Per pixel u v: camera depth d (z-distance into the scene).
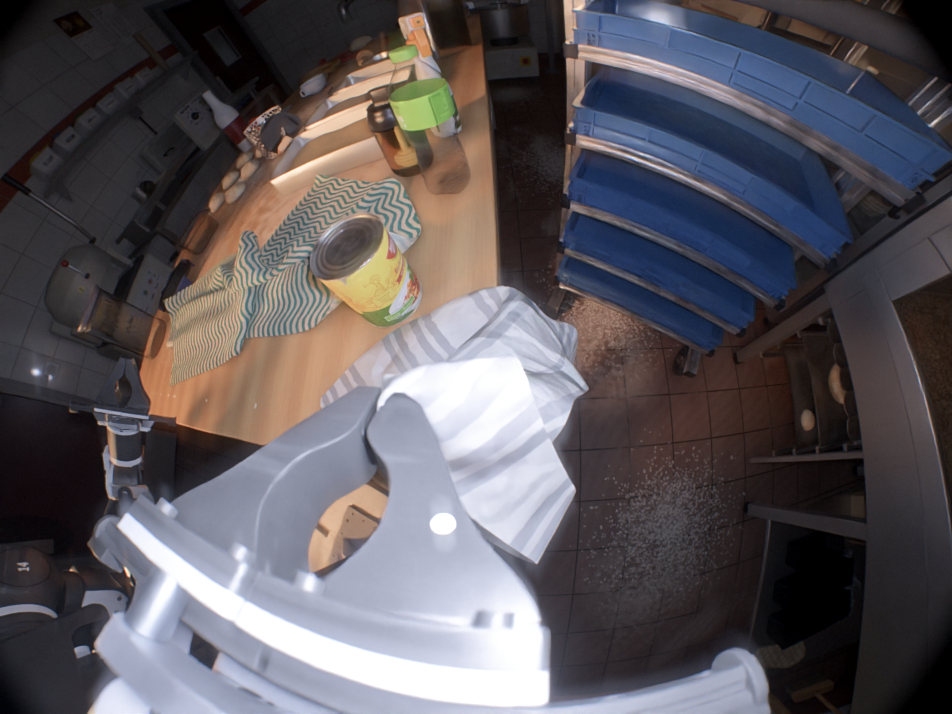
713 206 0.520
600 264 0.737
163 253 1.403
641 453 0.982
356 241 0.232
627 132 0.370
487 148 0.379
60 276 0.493
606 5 0.252
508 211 1.446
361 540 0.645
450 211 0.349
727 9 0.435
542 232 1.362
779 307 0.418
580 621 0.816
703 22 0.214
